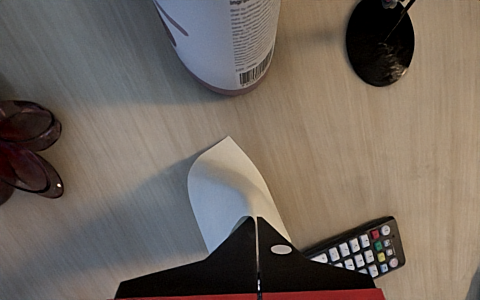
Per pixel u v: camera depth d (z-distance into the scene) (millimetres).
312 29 199
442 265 288
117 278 213
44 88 172
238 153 207
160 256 216
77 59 172
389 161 241
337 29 203
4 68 165
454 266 292
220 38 128
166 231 212
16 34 162
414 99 232
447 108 241
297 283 83
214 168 166
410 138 240
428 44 222
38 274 199
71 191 190
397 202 255
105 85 179
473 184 270
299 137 217
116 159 191
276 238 107
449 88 236
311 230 241
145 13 174
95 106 180
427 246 277
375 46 209
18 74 167
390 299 284
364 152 234
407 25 210
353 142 229
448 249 284
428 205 264
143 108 187
